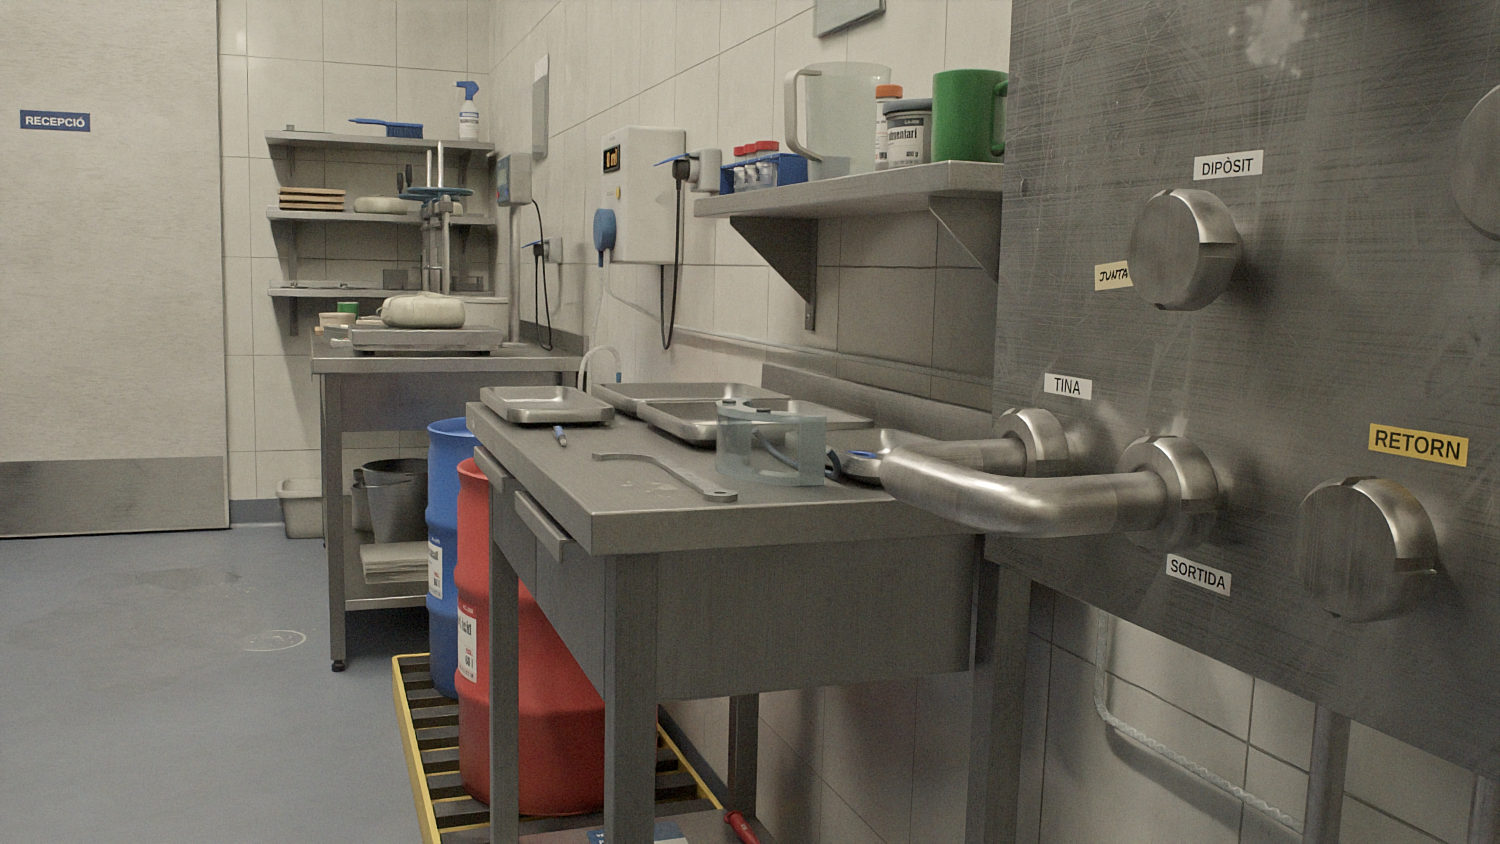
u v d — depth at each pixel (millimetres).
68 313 4573
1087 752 1224
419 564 3424
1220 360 779
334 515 3171
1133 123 856
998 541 1036
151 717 2866
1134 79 854
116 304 4628
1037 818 1311
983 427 1336
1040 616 1300
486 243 5144
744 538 1076
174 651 3356
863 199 1323
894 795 1636
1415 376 640
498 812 1850
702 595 1144
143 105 4574
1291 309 721
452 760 2412
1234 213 764
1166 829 1111
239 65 4722
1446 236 620
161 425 4738
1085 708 1226
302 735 2788
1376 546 608
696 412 1627
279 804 2428
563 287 3664
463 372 3282
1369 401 669
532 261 4155
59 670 3170
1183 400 813
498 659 1820
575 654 1243
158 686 3076
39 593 3888
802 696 1937
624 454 1315
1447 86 617
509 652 1824
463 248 5064
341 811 2406
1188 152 803
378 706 2986
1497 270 593
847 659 1208
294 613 3755
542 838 1900
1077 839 1242
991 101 1189
